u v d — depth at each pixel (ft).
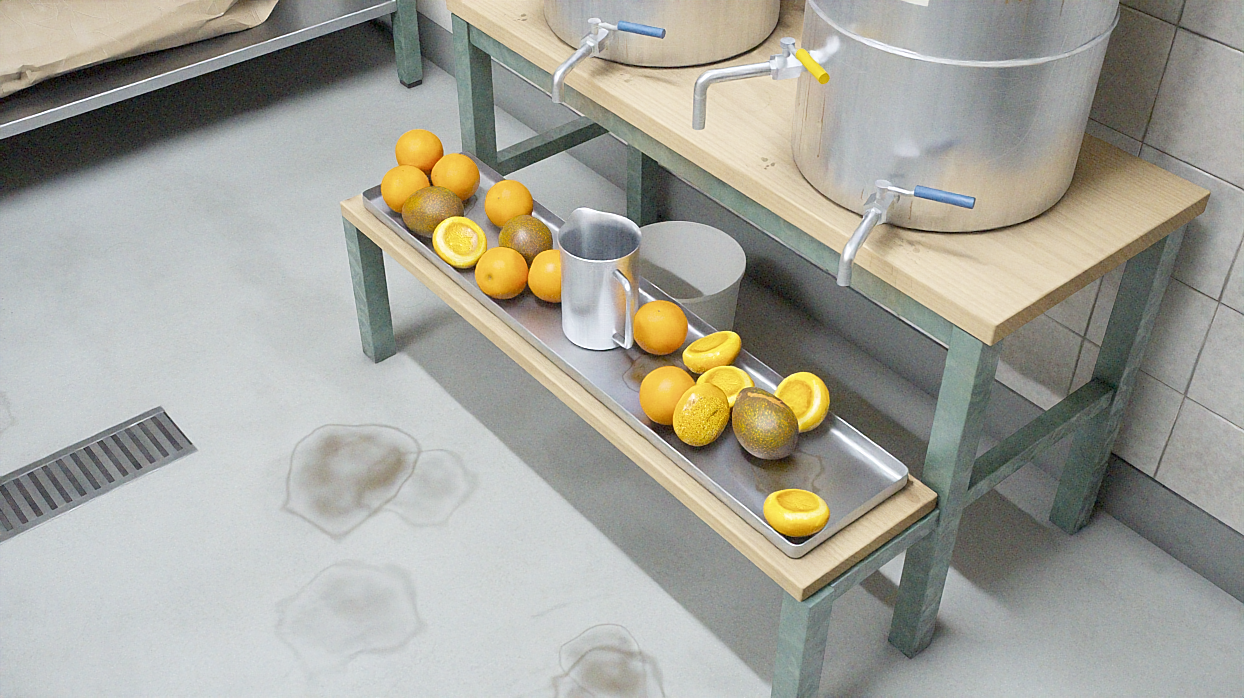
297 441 6.740
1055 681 5.672
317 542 6.230
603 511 6.390
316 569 6.107
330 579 6.063
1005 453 5.419
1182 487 6.005
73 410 6.904
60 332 7.380
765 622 5.893
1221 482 5.830
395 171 6.399
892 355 7.136
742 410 5.159
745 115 5.587
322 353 7.261
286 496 6.452
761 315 7.538
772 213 5.246
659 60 5.842
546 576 6.083
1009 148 4.713
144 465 6.597
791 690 5.158
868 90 4.700
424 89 9.451
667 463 5.239
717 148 5.389
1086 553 6.214
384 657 5.738
